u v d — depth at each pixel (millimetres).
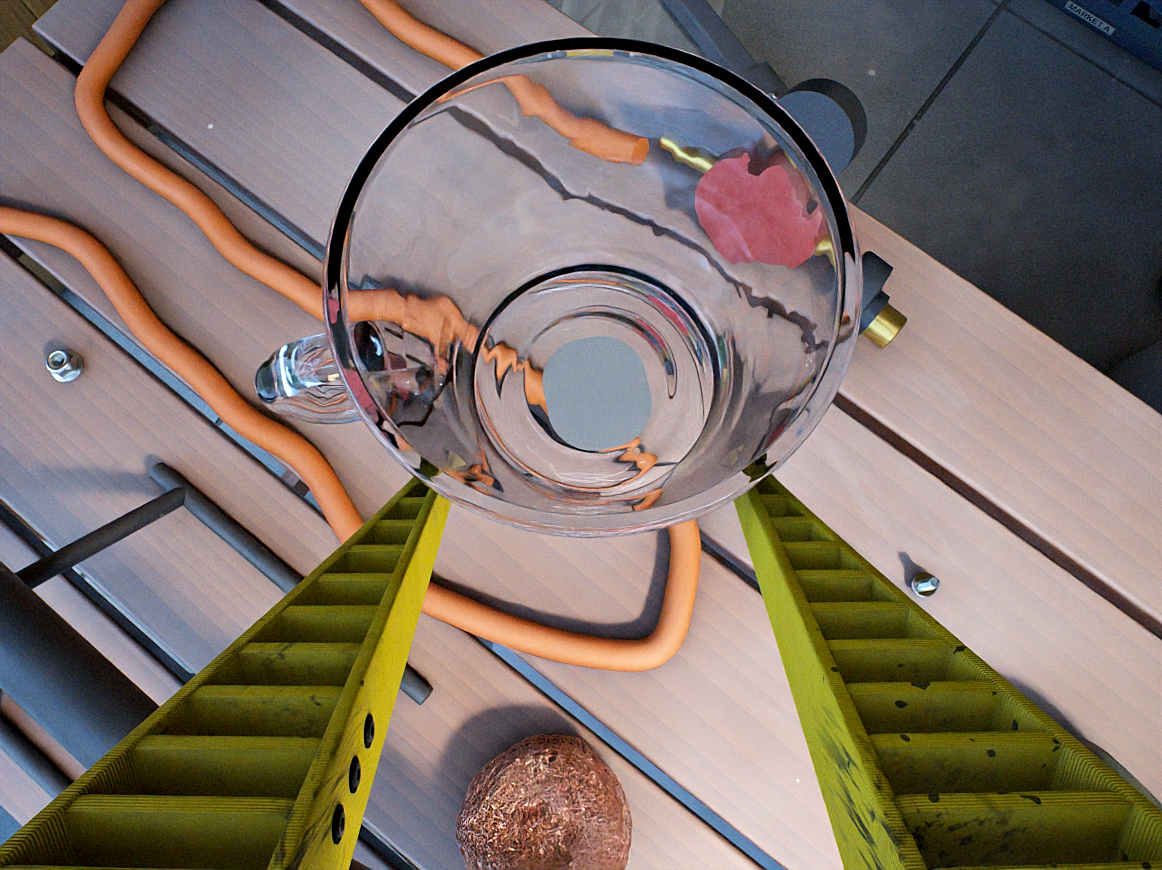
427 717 419
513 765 402
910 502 447
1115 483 450
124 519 407
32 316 469
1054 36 1622
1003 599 435
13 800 408
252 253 463
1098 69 1602
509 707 421
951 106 1579
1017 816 79
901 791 89
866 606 112
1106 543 442
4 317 469
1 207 470
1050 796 80
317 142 496
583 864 380
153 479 440
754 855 747
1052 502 447
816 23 1621
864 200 1530
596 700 422
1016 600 435
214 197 487
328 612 112
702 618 432
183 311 470
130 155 476
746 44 1608
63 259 477
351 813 92
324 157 493
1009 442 455
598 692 423
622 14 1623
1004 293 1489
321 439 453
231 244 464
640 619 431
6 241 545
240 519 442
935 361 465
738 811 410
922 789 89
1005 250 1509
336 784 87
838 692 95
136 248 479
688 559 424
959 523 444
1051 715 421
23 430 453
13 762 412
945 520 444
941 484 449
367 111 501
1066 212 1528
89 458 450
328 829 84
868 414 460
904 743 87
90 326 468
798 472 450
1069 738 87
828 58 1602
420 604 132
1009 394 461
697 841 406
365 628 113
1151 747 417
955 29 1621
